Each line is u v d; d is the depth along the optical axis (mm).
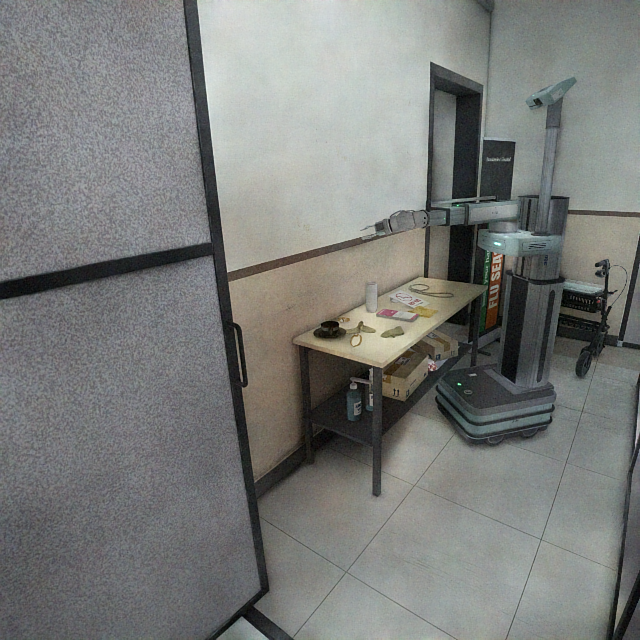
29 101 616
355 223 2250
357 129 2110
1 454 685
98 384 792
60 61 634
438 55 2667
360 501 1963
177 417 945
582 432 2369
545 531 1731
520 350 2290
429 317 2187
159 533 968
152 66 744
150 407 888
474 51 3127
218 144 1470
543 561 1594
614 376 2970
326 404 2246
